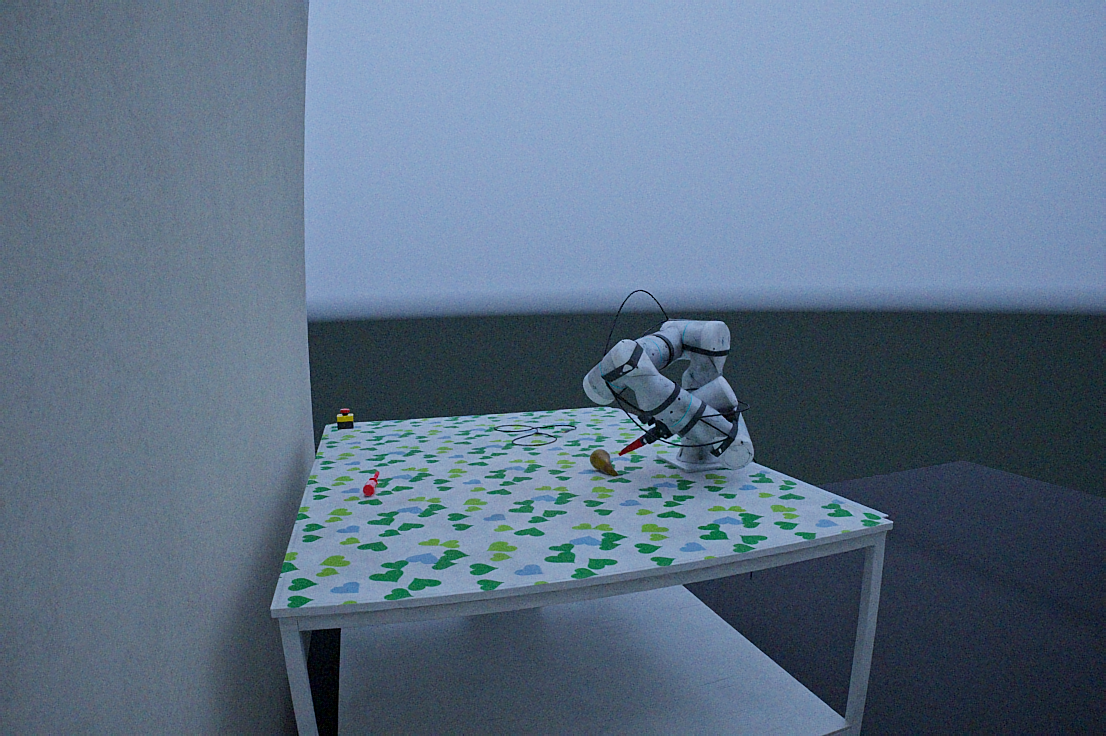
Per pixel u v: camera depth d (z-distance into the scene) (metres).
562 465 2.091
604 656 1.906
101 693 0.599
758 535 1.396
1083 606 2.276
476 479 1.939
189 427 1.089
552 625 2.119
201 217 1.208
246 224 1.682
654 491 1.772
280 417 2.204
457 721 1.576
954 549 3.091
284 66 2.333
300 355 2.907
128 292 0.811
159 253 0.948
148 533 0.832
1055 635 2.101
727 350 2.013
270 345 2.062
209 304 1.273
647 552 1.332
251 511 1.581
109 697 0.617
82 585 0.602
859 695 1.453
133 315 0.830
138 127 0.828
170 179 0.996
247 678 1.304
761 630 2.473
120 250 0.780
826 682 2.053
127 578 0.733
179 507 0.991
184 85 1.045
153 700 0.748
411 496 1.767
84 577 0.610
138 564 0.778
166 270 0.985
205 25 1.151
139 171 0.844
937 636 2.258
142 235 0.867
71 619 0.563
